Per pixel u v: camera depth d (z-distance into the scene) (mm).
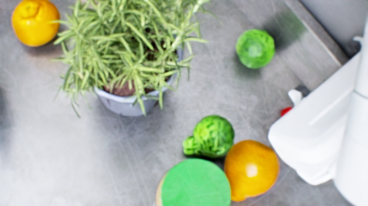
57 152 556
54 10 580
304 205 553
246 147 512
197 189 434
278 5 567
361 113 171
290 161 356
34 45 586
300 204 553
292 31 573
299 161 333
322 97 359
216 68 619
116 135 571
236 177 506
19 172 541
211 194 433
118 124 576
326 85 369
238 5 658
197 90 604
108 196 539
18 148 553
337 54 527
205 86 607
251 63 591
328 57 534
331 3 514
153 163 560
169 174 438
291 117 365
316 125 337
